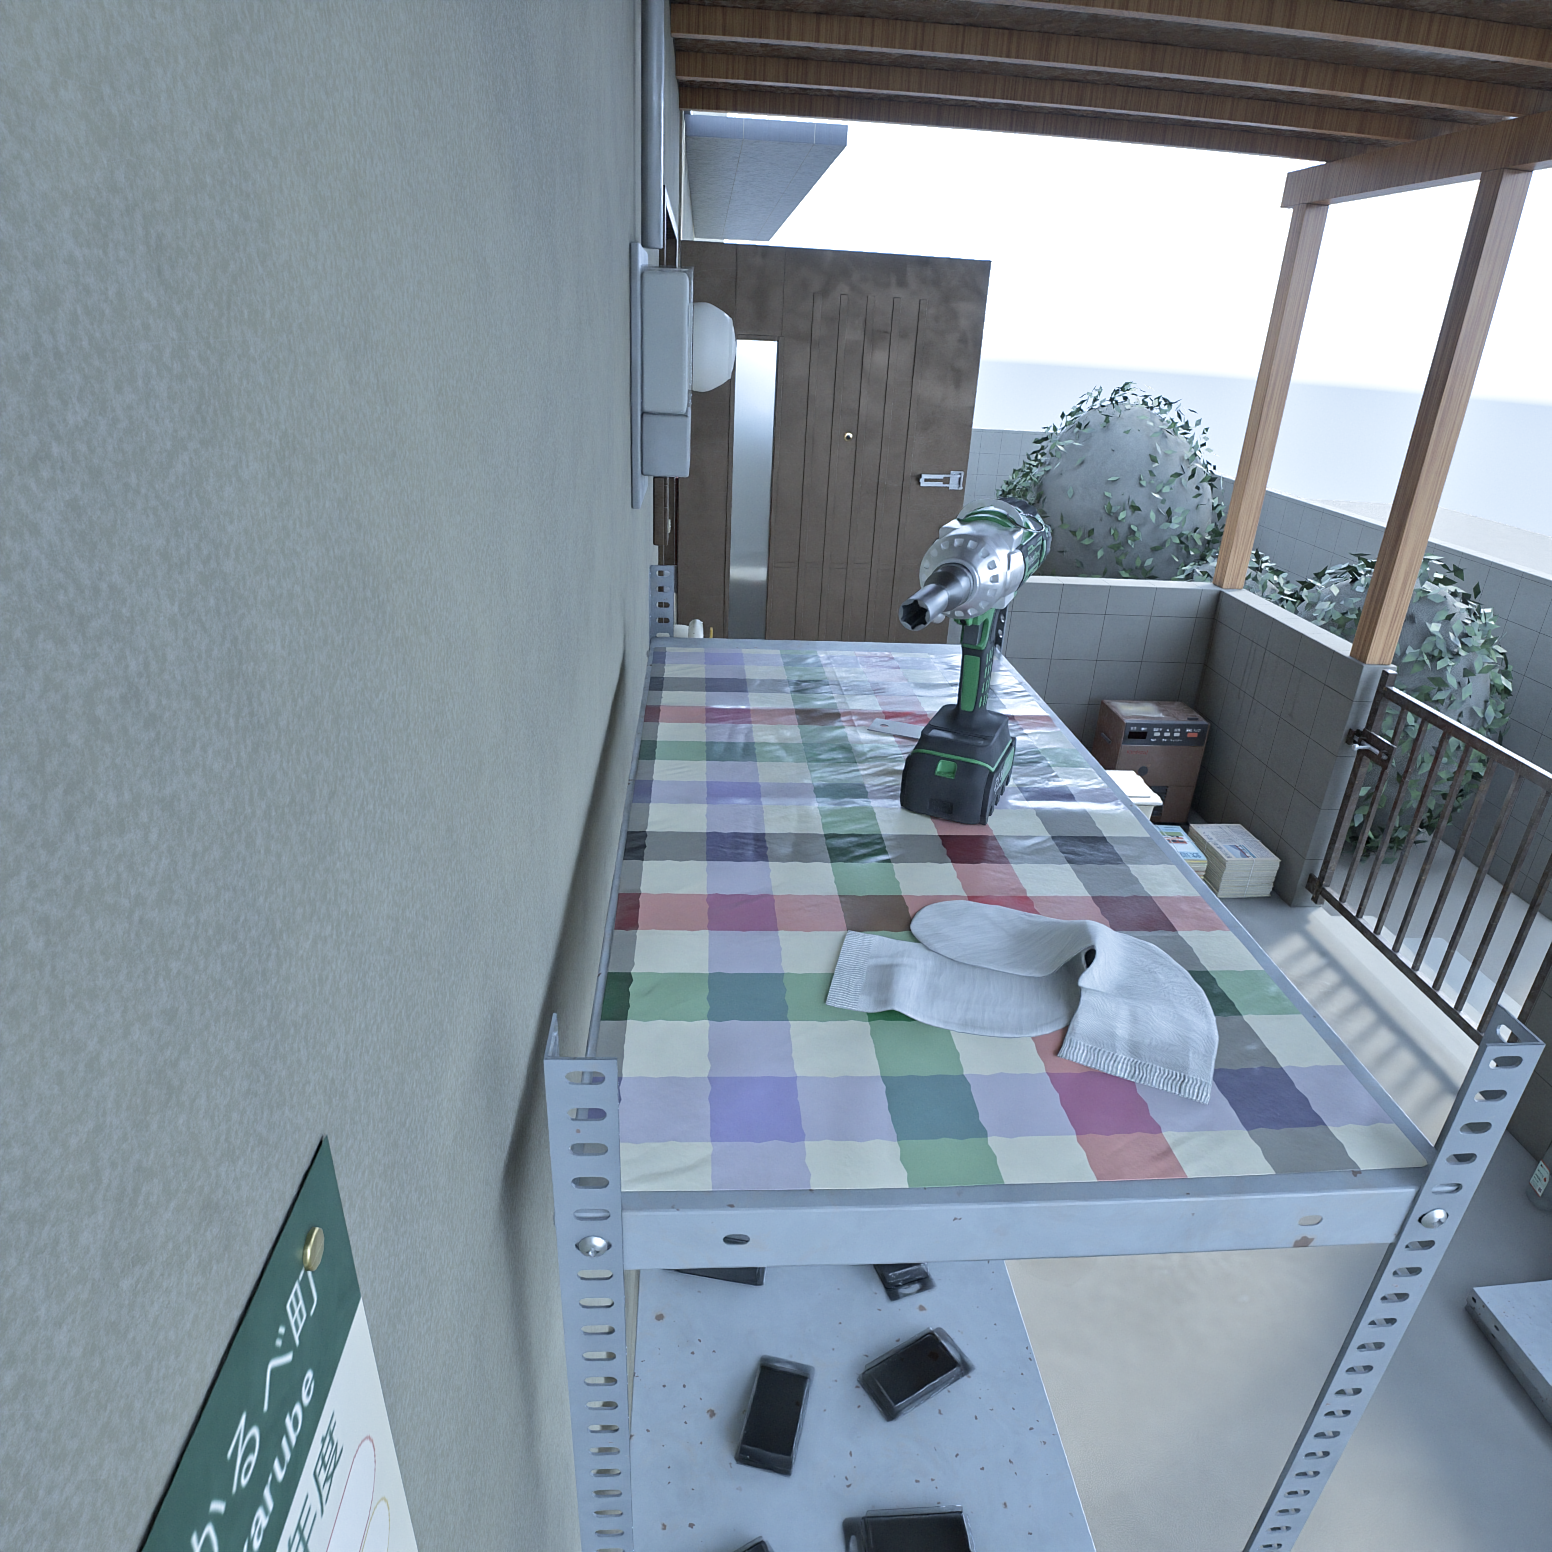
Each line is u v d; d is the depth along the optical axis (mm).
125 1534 156
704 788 873
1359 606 4147
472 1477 417
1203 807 4191
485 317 417
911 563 3306
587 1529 561
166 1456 169
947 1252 482
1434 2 1951
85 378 144
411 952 325
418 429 322
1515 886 4331
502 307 452
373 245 272
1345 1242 501
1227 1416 1824
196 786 181
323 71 231
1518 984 3693
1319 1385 1885
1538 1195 2295
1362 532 5410
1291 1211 488
